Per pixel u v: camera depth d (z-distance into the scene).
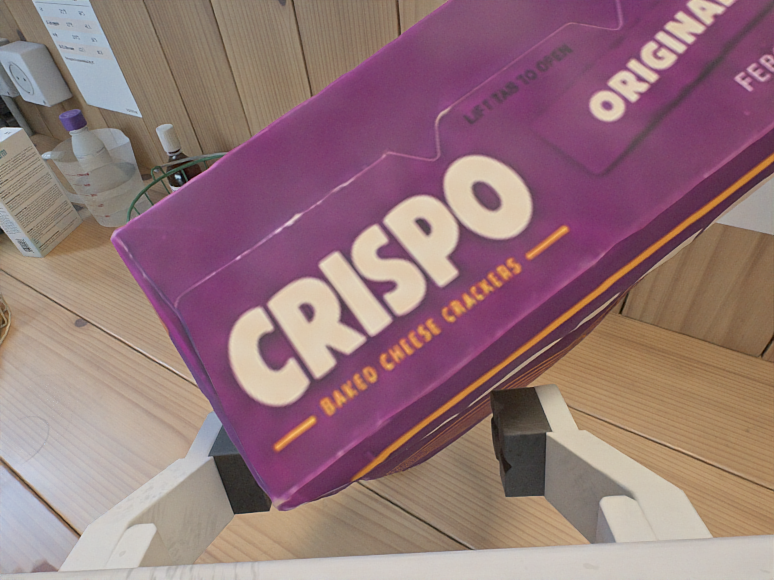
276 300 0.084
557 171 0.085
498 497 0.380
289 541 0.373
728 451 0.386
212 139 0.689
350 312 0.082
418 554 0.068
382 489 0.394
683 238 0.091
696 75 0.087
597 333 0.484
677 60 0.088
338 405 0.078
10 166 0.627
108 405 0.486
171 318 0.087
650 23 0.091
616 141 0.085
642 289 0.464
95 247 0.688
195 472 0.099
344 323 0.081
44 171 0.673
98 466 0.438
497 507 0.375
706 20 0.090
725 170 0.083
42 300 0.616
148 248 0.090
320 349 0.081
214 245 0.089
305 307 0.083
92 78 0.758
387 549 0.362
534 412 0.102
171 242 0.090
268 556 0.367
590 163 0.085
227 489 0.107
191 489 0.099
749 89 0.085
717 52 0.088
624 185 0.083
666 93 0.087
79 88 0.800
